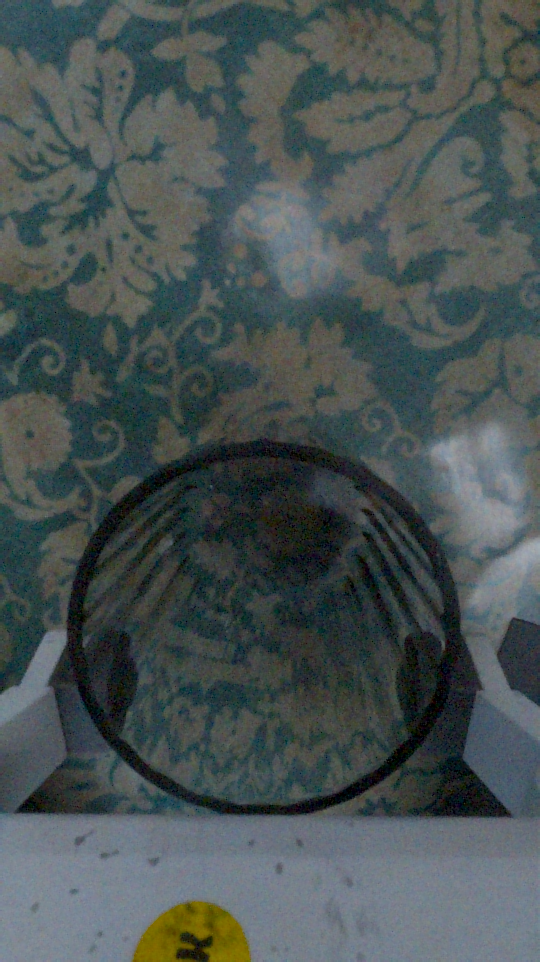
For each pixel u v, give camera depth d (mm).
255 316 195
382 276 193
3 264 193
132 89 186
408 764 215
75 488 203
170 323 195
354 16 182
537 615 207
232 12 183
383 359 196
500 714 109
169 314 195
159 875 75
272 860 77
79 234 192
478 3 182
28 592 208
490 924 71
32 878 74
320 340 195
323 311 194
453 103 185
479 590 206
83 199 190
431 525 203
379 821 82
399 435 199
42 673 116
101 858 77
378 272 192
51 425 200
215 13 183
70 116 187
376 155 188
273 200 190
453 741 120
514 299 193
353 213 190
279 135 187
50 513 204
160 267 193
